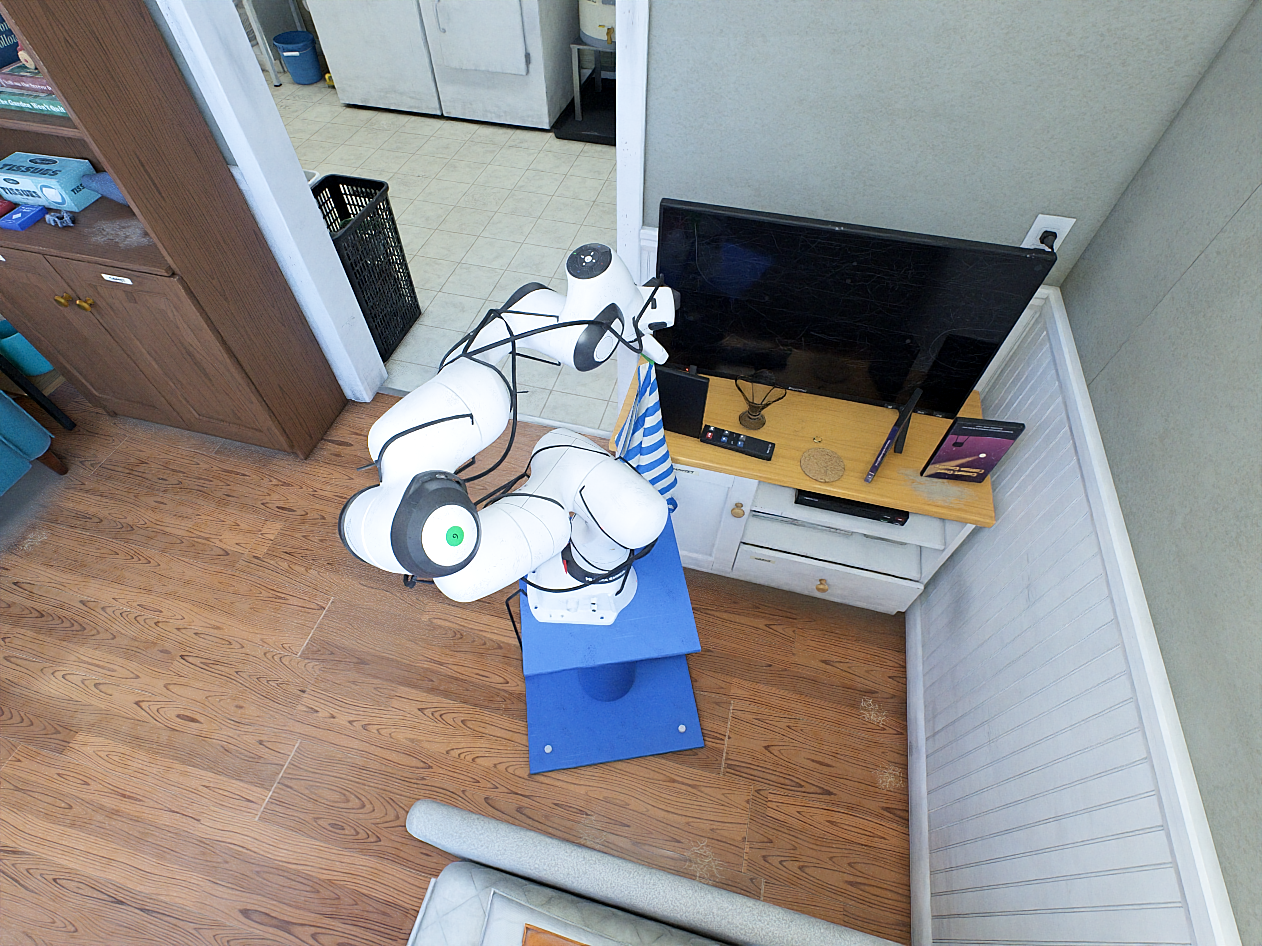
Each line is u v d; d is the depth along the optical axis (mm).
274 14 4004
